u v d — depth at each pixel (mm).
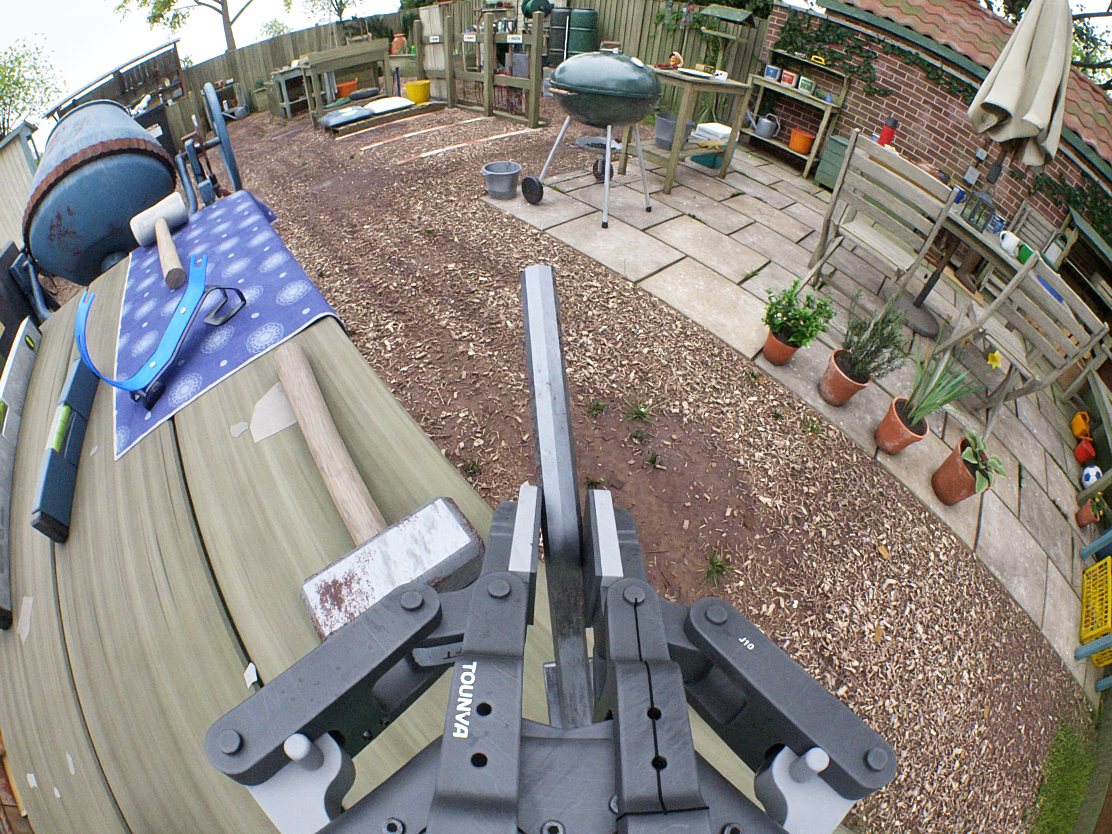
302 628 197
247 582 207
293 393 271
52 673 117
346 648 66
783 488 1178
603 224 2020
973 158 2028
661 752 50
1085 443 1263
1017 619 830
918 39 1794
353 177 2466
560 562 118
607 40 4067
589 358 1446
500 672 62
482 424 1245
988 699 687
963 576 975
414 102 3698
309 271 1718
